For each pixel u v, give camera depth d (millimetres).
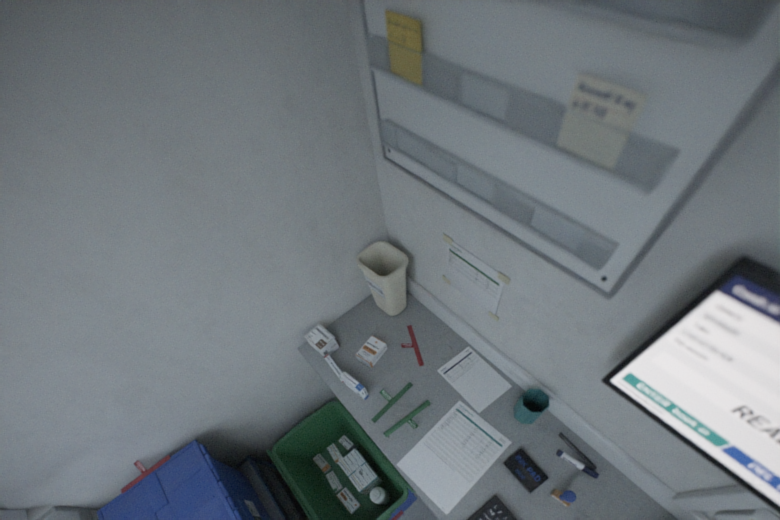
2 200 460
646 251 414
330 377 1025
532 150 446
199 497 929
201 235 660
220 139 571
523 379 889
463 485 839
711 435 444
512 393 928
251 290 825
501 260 670
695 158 321
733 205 336
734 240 354
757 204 322
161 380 838
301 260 860
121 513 938
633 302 497
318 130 665
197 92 511
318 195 763
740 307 331
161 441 989
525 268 631
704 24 252
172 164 553
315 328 1044
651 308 480
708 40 254
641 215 392
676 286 432
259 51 525
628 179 361
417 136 595
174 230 623
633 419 668
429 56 471
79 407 746
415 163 621
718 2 241
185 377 880
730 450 436
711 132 301
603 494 791
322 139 682
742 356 357
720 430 430
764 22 242
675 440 614
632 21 279
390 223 941
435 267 902
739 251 357
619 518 765
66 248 540
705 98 290
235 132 578
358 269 1023
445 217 723
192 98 513
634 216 399
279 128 618
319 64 588
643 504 771
